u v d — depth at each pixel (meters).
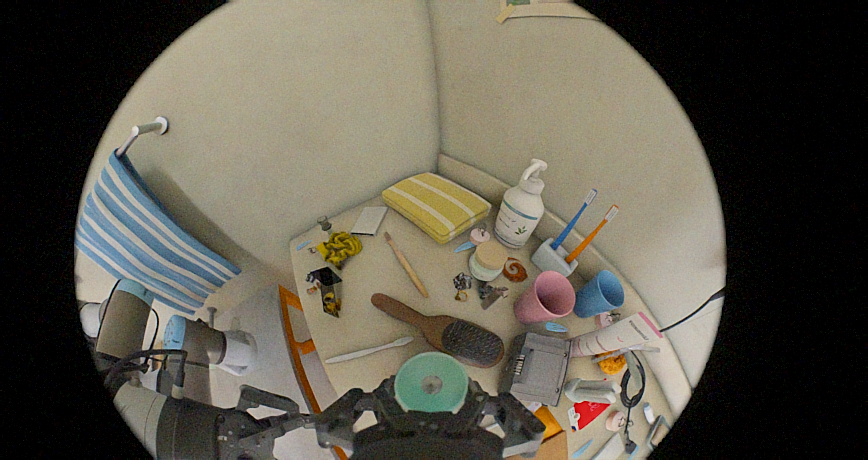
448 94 0.289
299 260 0.384
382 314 0.284
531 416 0.058
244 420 0.068
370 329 0.271
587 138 0.129
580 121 0.121
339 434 0.062
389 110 0.310
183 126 0.099
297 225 0.422
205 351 0.178
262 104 0.174
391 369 0.228
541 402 0.126
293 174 0.321
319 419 0.066
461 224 0.337
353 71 0.203
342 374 0.229
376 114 0.306
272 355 0.296
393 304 0.274
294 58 0.131
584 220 0.212
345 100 0.250
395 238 0.379
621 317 0.166
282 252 0.452
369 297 0.305
